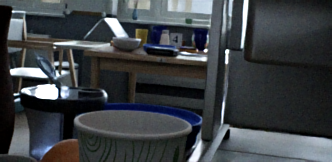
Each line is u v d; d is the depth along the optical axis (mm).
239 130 892
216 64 624
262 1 493
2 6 506
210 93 628
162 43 3122
